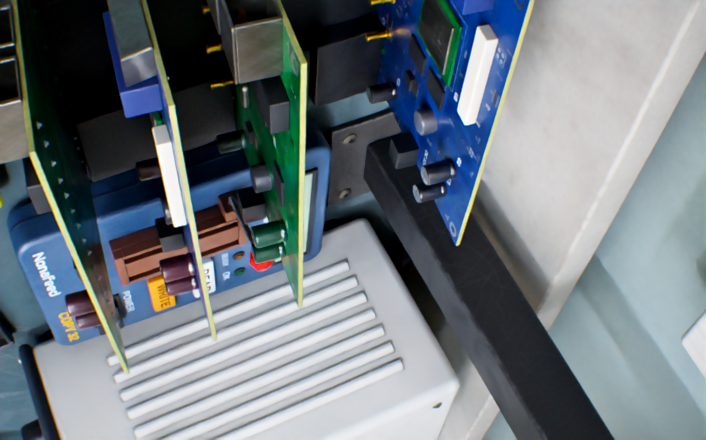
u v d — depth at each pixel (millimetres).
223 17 214
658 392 394
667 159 331
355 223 475
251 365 425
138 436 402
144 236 361
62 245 345
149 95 208
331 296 449
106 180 356
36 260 344
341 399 418
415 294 584
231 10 219
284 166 260
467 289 387
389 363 429
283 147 253
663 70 269
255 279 446
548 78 336
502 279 391
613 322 413
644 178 350
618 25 282
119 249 356
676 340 367
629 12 274
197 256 249
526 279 417
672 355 373
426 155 335
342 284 451
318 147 378
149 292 408
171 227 313
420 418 440
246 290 449
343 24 344
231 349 428
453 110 295
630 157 314
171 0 293
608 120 308
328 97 365
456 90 288
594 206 338
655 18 263
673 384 380
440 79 300
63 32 281
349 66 354
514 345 373
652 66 273
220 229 374
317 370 426
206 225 367
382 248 468
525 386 362
